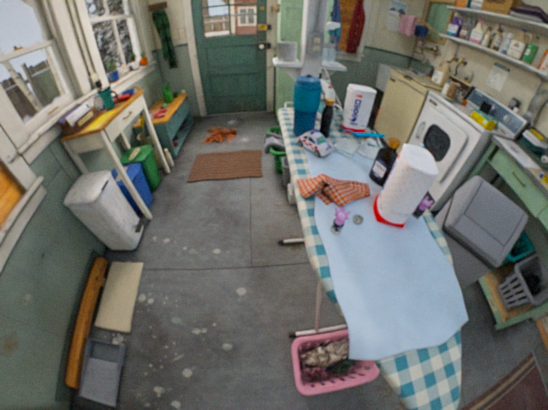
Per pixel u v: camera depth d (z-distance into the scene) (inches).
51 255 30.13
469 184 28.69
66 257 34.85
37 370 17.94
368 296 13.78
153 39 70.50
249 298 46.08
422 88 58.34
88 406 22.91
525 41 27.05
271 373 35.21
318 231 17.52
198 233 57.35
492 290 40.71
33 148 24.83
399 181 14.78
